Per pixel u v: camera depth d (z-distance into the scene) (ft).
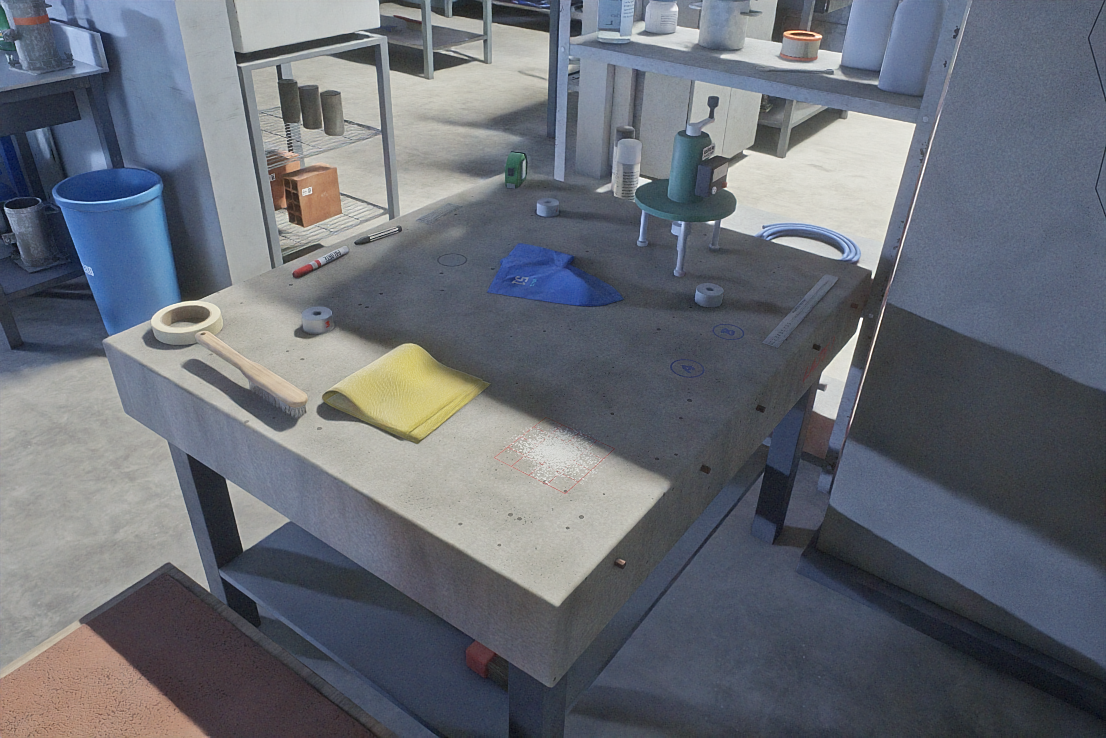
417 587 3.567
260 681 3.745
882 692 5.526
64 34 8.518
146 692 3.673
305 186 10.153
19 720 3.543
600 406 4.080
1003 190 4.505
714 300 4.946
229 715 3.596
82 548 6.364
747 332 4.738
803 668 5.665
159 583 4.200
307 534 5.565
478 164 13.895
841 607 6.127
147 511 6.725
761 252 5.659
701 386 4.258
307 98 10.090
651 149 12.886
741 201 12.886
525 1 23.362
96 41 8.226
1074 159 4.249
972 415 5.159
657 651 5.742
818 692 5.509
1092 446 4.815
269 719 3.583
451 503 3.460
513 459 3.715
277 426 3.859
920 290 5.009
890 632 5.948
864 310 6.264
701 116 12.540
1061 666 5.511
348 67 19.076
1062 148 4.259
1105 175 4.200
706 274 5.347
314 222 10.465
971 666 5.725
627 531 3.370
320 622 4.958
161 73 8.160
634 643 5.792
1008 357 4.876
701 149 5.059
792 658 5.731
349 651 4.792
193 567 6.241
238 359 4.103
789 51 6.518
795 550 6.602
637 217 6.101
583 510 3.451
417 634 4.908
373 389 4.012
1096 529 5.013
